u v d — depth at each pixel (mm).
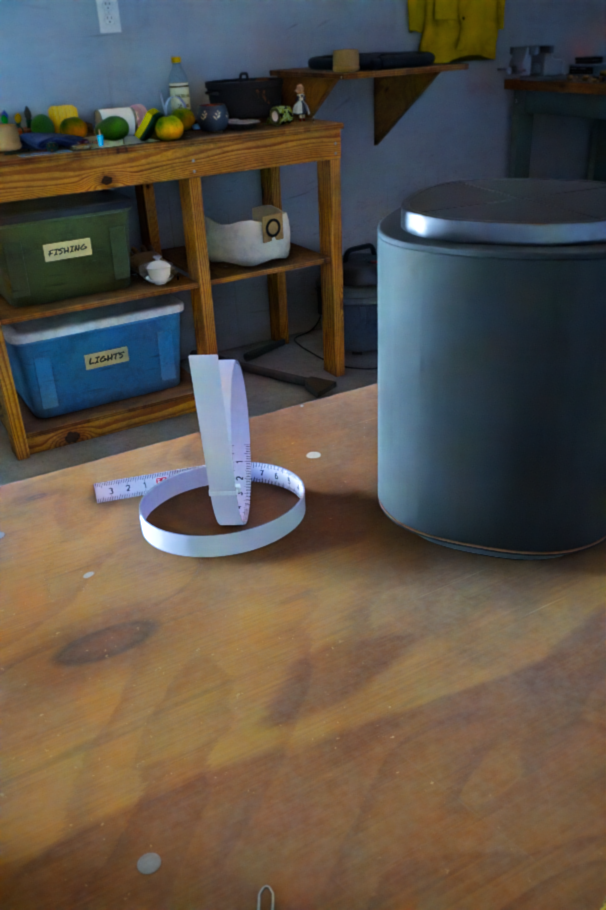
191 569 427
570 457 377
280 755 316
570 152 3832
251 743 322
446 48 3218
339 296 2886
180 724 332
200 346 2746
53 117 2554
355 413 588
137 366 2689
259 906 261
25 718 339
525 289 344
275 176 3045
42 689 353
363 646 369
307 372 3071
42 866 278
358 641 372
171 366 2750
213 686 351
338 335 2948
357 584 410
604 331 351
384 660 360
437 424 389
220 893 267
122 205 2447
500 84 3493
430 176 3495
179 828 289
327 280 2885
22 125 2640
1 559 442
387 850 278
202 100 2894
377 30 3121
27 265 2402
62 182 2280
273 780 306
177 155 2410
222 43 2853
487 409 374
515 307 349
